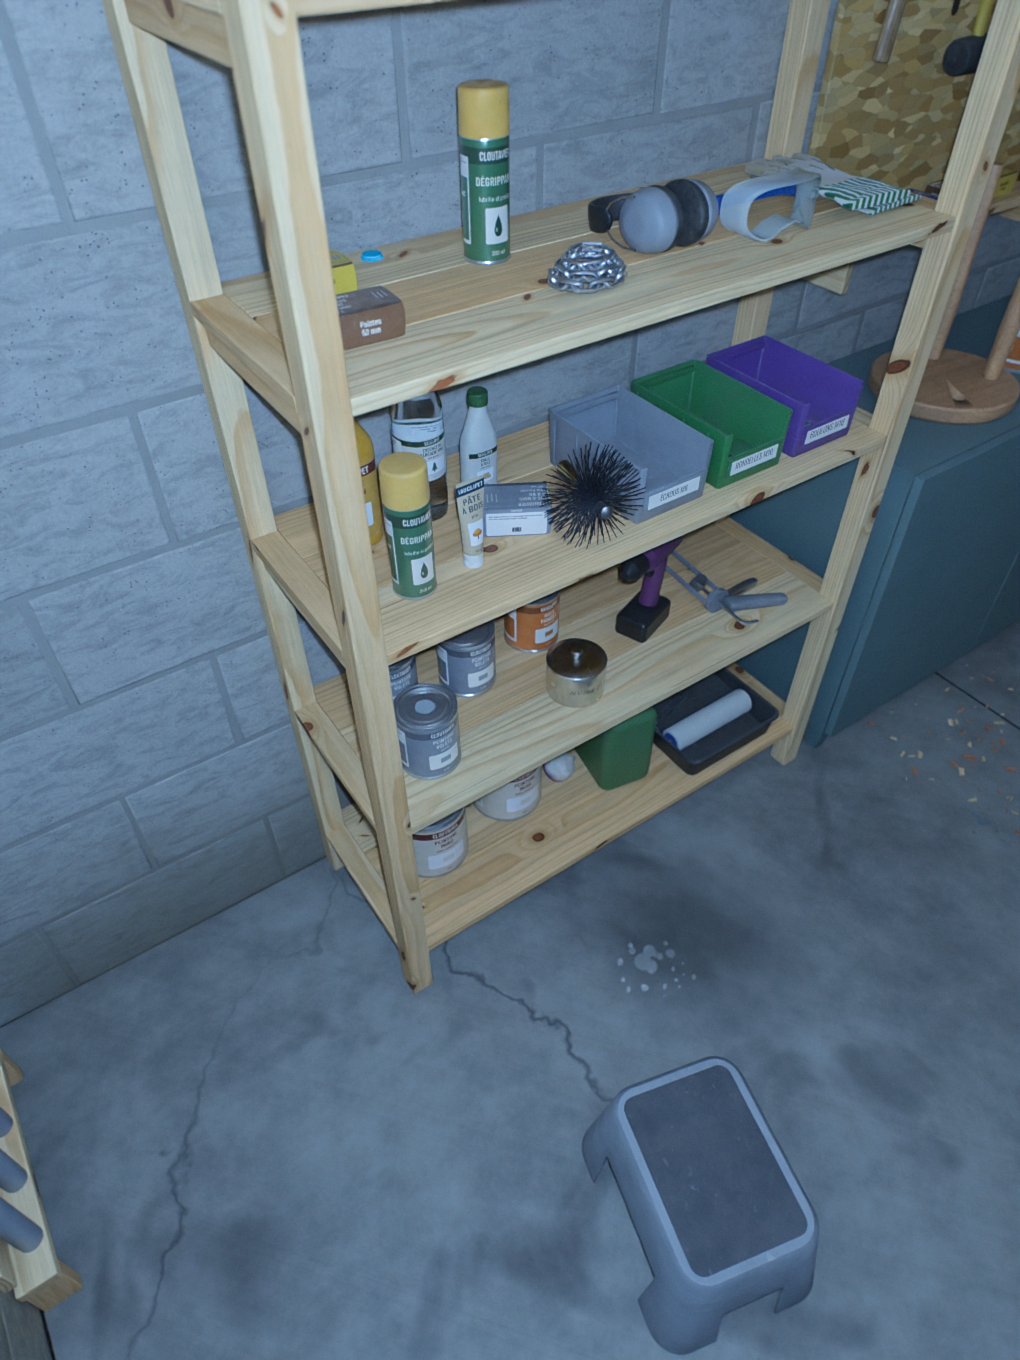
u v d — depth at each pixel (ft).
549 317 3.508
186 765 5.325
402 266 3.911
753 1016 5.737
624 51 4.267
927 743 7.409
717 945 6.098
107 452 3.972
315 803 6.058
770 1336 4.533
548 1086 5.429
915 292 4.682
